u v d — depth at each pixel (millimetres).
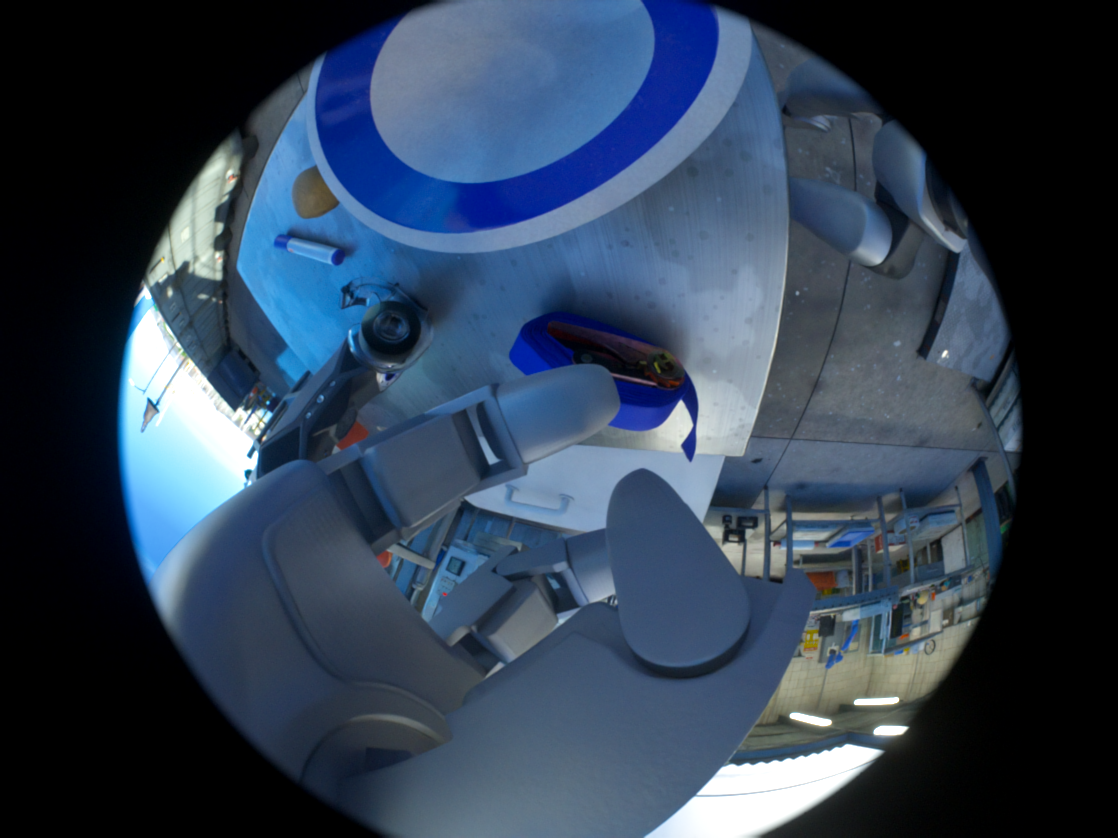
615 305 179
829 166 317
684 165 92
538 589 77
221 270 1023
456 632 62
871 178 241
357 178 73
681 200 109
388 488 51
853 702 1536
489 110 73
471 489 74
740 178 86
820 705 1999
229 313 1983
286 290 233
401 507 52
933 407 640
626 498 54
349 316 254
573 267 163
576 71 50
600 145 66
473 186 91
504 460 86
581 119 66
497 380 281
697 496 424
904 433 874
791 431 1266
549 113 70
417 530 58
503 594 73
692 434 167
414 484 55
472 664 61
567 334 177
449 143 81
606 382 76
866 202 109
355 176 72
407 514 53
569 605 89
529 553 91
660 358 176
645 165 59
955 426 567
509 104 72
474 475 68
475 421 364
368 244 170
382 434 55
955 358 358
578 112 65
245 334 2362
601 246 147
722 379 199
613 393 77
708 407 227
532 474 542
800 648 3142
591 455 411
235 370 2913
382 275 198
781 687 2768
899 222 86
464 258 173
